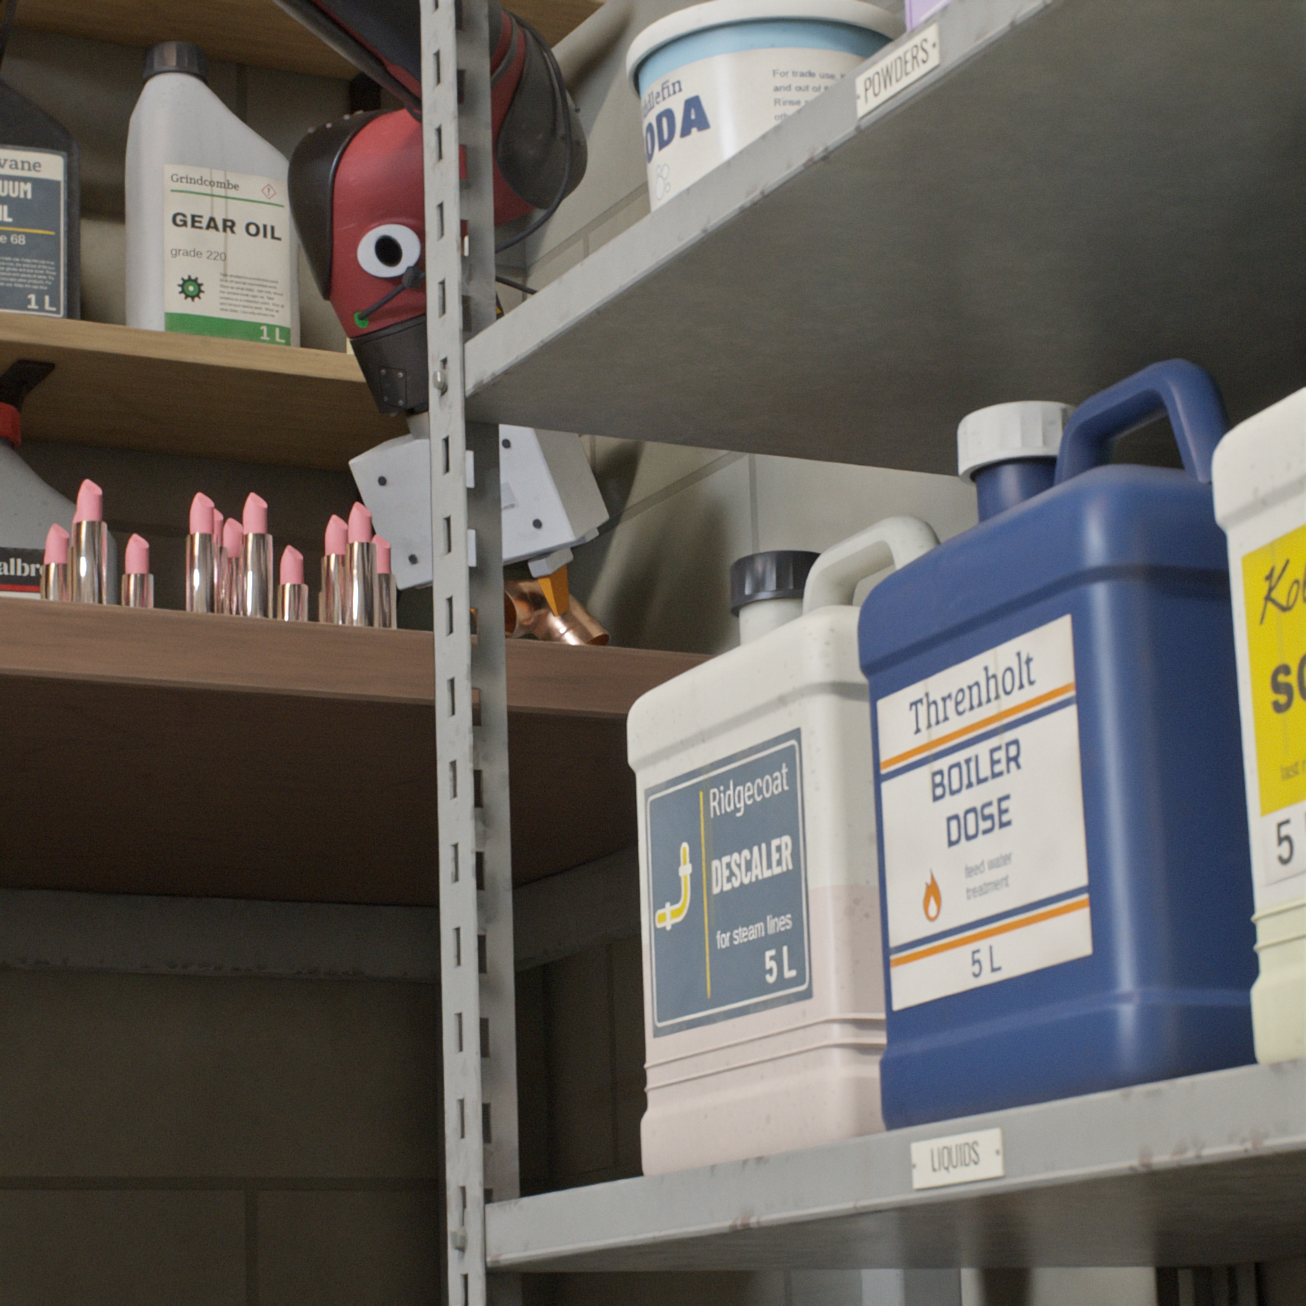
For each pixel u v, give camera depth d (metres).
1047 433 1.346
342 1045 2.357
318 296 2.473
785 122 1.341
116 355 2.175
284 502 2.425
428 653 1.729
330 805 1.976
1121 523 1.206
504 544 2.129
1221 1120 1.049
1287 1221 1.360
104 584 1.718
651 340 1.520
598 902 2.173
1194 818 1.193
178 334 2.194
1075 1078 1.189
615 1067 2.334
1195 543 1.215
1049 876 1.216
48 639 1.639
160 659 1.662
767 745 1.445
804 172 1.327
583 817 2.040
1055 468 1.350
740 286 1.453
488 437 1.636
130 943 2.245
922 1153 1.196
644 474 2.360
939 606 1.294
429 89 1.654
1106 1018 1.174
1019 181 1.343
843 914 1.391
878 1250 1.470
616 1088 2.330
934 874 1.289
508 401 1.601
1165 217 1.388
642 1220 1.381
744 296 1.466
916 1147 1.200
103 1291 2.243
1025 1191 1.144
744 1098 1.438
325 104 2.510
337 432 2.354
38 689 1.656
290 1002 2.346
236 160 2.306
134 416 2.302
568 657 1.766
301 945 2.300
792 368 1.567
